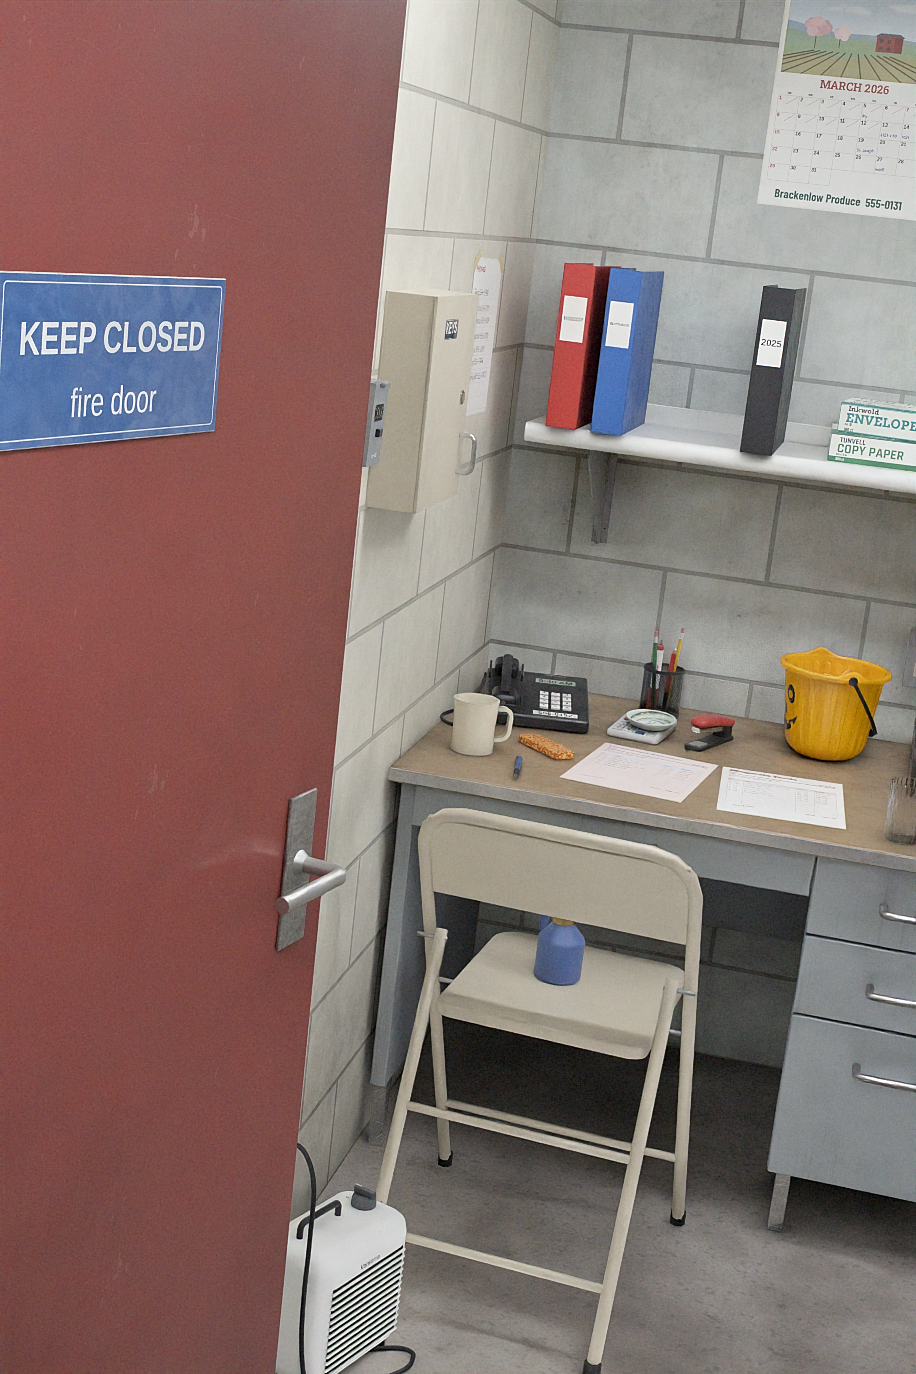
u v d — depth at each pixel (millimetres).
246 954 1916
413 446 2850
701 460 3504
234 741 1810
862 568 3771
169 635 1672
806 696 3566
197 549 1684
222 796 1810
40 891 1574
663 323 3762
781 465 3470
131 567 1598
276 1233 2108
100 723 1603
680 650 3891
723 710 3896
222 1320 2032
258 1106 2007
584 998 3110
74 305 1452
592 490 3683
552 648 3953
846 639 3807
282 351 1747
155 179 1520
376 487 2876
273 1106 2039
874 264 3646
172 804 1732
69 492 1501
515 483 3899
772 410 3437
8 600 1459
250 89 1615
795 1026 3224
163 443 1604
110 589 1577
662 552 3858
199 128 1560
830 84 3595
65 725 1559
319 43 1698
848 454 3474
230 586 1747
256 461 1744
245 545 1756
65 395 1464
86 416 1494
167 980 1787
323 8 1693
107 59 1436
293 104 1680
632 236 3741
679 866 2826
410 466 2857
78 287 1452
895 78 3566
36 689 1514
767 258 3690
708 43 3633
